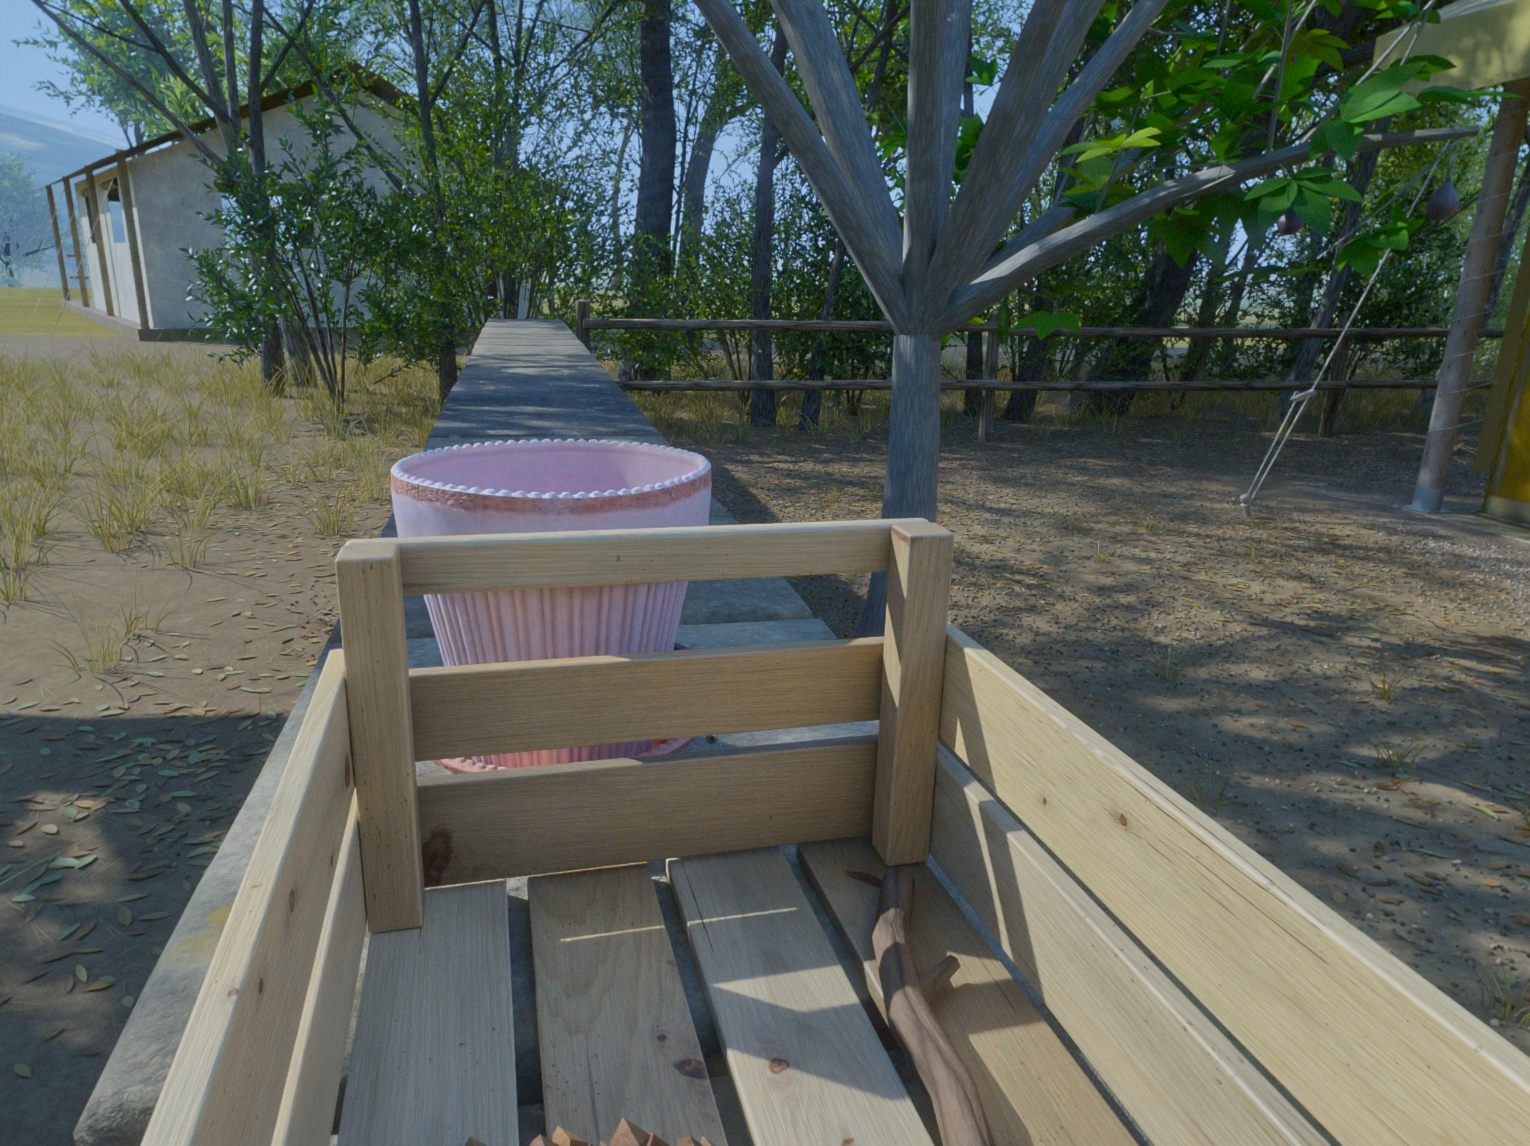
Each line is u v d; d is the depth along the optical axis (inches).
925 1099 15.77
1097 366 310.82
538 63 407.24
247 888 11.35
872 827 21.95
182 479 187.34
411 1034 16.25
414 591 18.04
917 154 84.45
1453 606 136.20
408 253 278.79
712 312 275.83
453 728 18.98
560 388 106.85
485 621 21.29
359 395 294.35
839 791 21.49
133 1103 15.49
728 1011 16.91
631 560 18.87
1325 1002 11.18
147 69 1207.53
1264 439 278.58
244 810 23.52
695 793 20.64
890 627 20.23
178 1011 17.22
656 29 313.76
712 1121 14.73
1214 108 92.34
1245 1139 12.51
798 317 300.73
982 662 18.61
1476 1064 9.48
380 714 17.50
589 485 26.51
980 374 308.53
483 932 18.75
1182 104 101.68
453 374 298.60
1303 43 99.67
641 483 26.05
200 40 298.58
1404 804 83.89
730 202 372.14
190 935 19.14
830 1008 17.04
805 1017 16.82
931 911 19.70
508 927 18.97
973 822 19.25
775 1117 14.83
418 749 18.92
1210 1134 13.13
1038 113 86.80
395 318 294.76
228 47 311.31
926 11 77.54
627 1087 15.30
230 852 21.84
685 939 19.36
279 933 11.48
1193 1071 13.39
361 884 18.14
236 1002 9.64
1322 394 384.65
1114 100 96.16
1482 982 60.13
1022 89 77.46
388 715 17.54
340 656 18.05
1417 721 99.50
